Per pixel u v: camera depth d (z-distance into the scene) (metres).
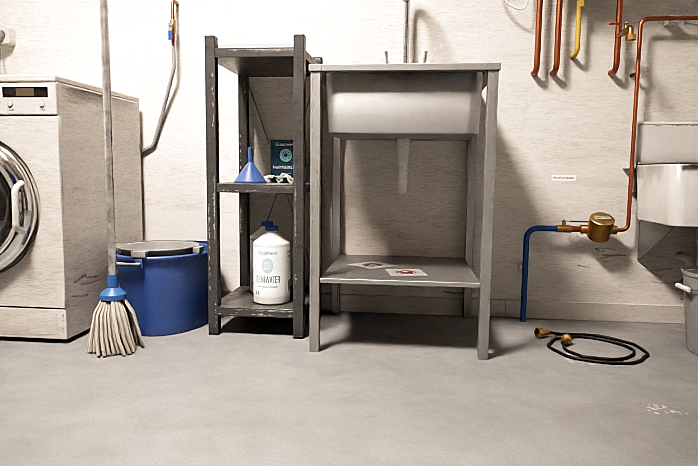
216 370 1.633
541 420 1.327
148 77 2.340
